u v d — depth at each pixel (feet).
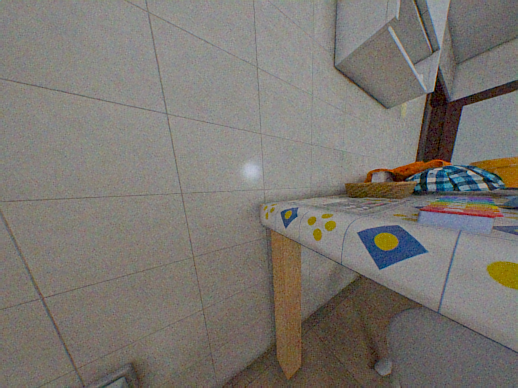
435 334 0.763
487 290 0.256
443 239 0.333
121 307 0.806
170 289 0.934
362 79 1.676
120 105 0.688
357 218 0.534
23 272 0.604
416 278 0.336
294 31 1.162
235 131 1.016
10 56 0.518
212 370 1.212
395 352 0.685
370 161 2.308
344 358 1.482
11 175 0.555
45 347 0.670
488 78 4.460
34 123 0.566
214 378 1.236
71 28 0.580
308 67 1.299
